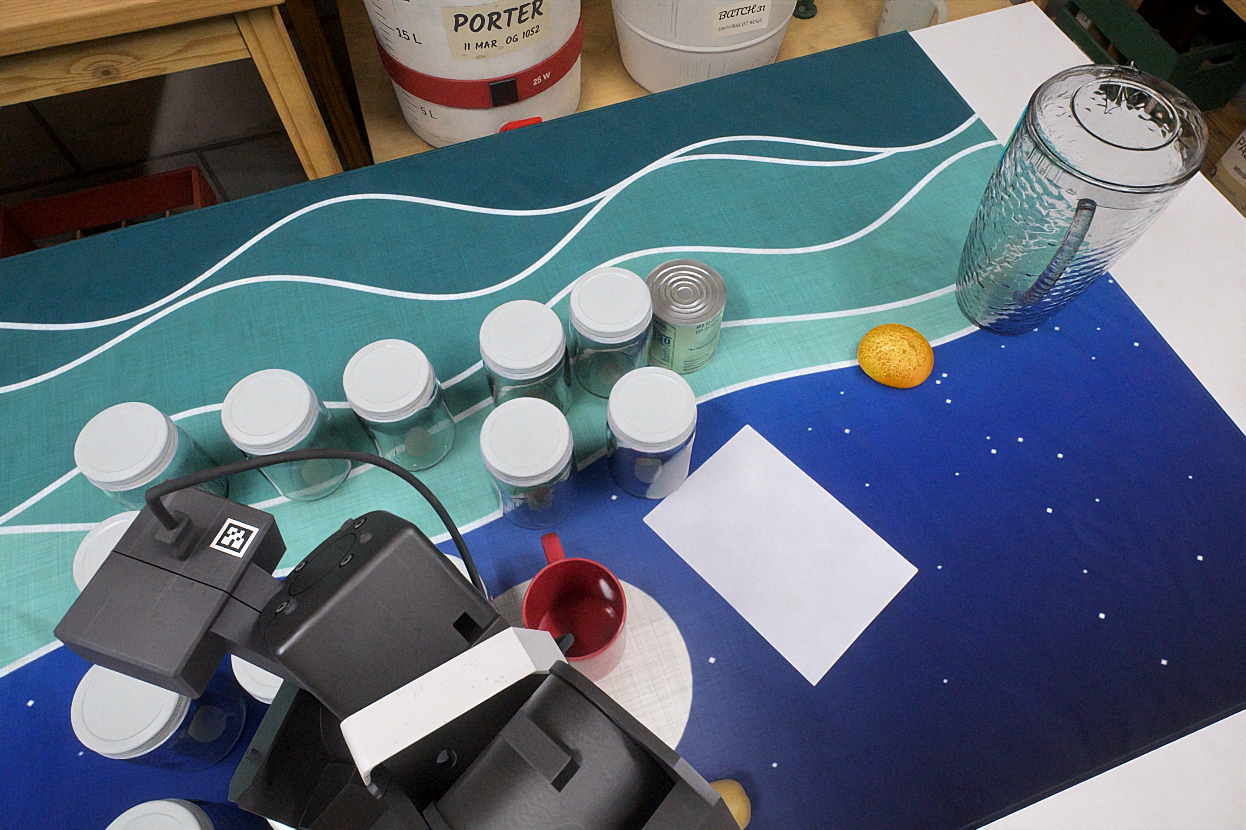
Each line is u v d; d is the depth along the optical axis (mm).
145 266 909
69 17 833
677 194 961
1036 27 1112
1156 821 638
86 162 1626
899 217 943
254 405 672
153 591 287
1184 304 883
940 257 914
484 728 290
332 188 966
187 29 902
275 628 275
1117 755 661
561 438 655
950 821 637
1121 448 797
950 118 1023
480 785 241
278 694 360
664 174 977
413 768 277
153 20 860
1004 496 772
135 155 1646
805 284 895
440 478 782
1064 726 672
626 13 1248
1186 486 777
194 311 879
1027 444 799
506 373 701
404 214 946
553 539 665
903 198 957
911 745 665
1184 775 655
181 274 904
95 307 882
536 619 690
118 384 834
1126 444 799
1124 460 790
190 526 289
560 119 1023
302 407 670
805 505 767
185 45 916
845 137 1007
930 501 769
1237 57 1758
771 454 793
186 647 279
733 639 707
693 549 746
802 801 645
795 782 651
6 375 839
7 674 693
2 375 840
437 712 272
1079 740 666
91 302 885
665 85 1313
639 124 1019
